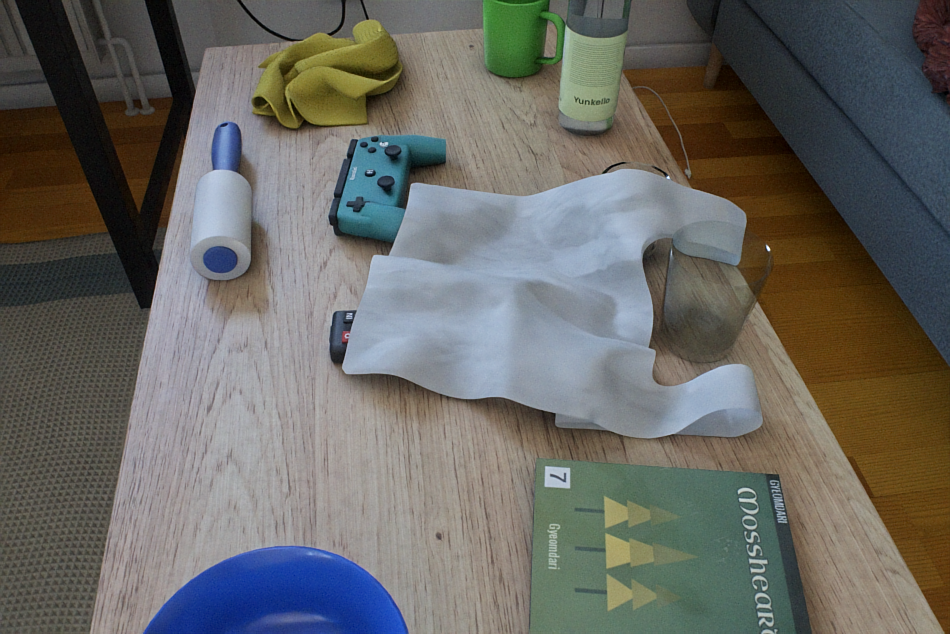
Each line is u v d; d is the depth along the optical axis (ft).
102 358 3.873
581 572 1.584
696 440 1.878
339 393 1.974
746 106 5.668
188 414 1.923
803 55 4.066
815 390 3.775
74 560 3.101
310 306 2.195
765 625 1.505
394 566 1.644
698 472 1.756
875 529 1.706
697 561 1.602
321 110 2.912
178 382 1.995
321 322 2.151
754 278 4.345
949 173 3.044
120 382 3.764
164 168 4.443
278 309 2.186
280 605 1.492
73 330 4.008
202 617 1.416
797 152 4.288
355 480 1.793
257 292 2.234
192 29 5.416
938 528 3.239
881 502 3.331
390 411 1.935
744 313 2.186
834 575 1.630
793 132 4.308
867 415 3.667
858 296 4.248
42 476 3.380
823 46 3.858
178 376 2.010
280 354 2.066
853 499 1.761
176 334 2.115
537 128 2.858
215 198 2.270
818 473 1.811
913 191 3.336
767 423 1.914
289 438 1.875
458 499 1.760
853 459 3.490
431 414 1.929
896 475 3.429
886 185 3.519
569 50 2.616
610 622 1.510
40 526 3.206
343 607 1.470
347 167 2.516
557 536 1.642
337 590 1.457
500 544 1.682
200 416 1.919
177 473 1.801
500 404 1.953
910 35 3.423
